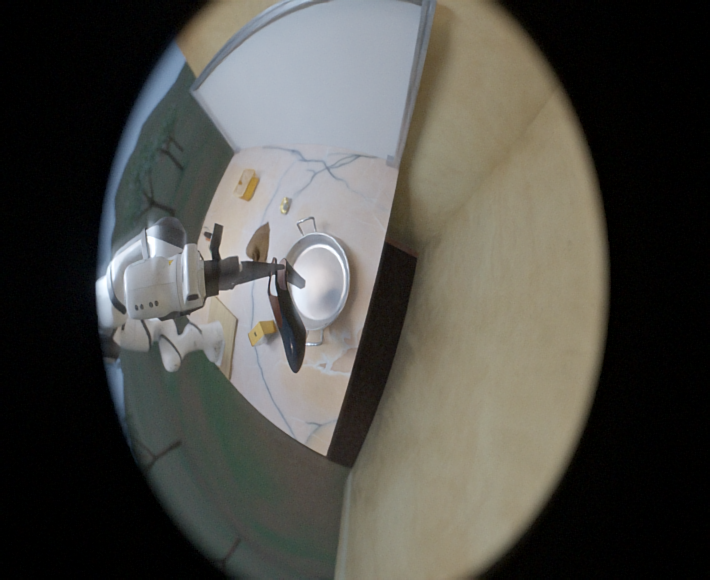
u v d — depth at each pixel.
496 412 0.204
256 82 0.334
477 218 0.532
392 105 0.398
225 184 0.746
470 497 0.123
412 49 0.187
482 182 0.484
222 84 0.266
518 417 0.125
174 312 0.122
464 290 0.570
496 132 0.256
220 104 0.376
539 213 0.157
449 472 0.250
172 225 0.119
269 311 0.585
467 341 0.459
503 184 0.329
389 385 1.237
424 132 0.483
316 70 0.324
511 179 0.277
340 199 0.639
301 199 0.653
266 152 0.742
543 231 0.147
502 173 0.328
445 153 0.509
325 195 0.647
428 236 1.183
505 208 0.326
